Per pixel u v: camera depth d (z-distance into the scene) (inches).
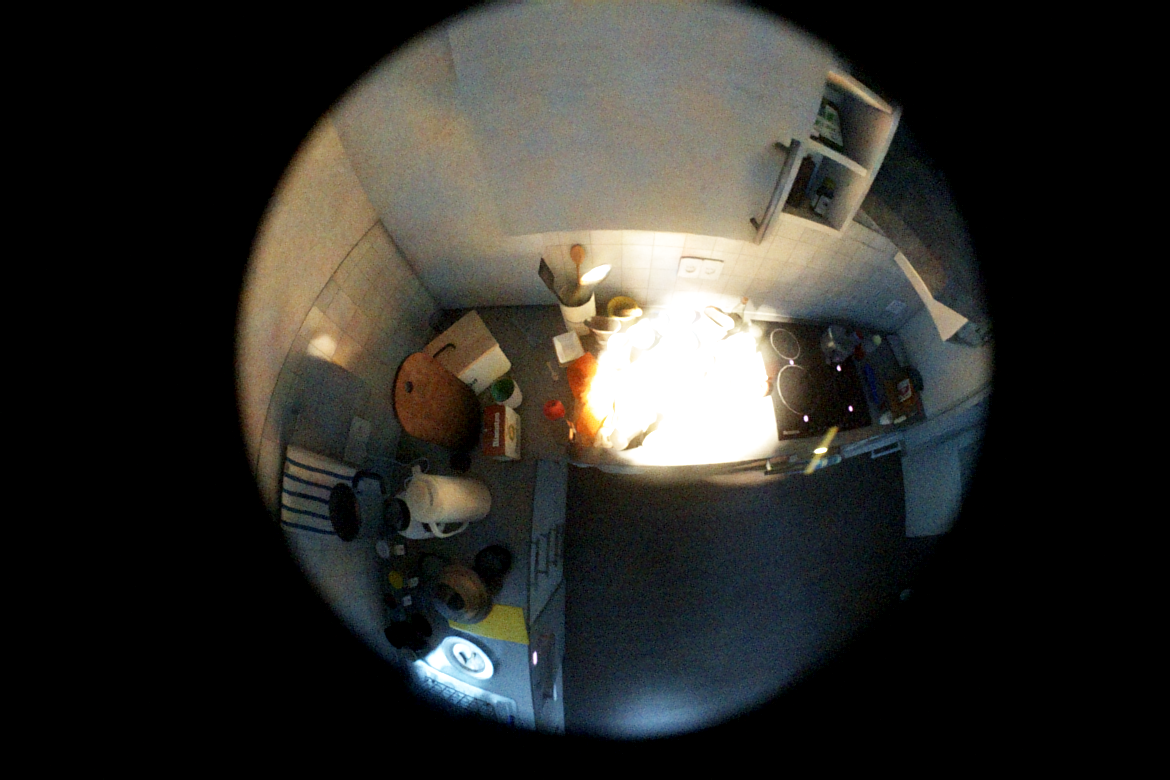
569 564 47.00
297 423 10.58
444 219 24.08
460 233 26.39
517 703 8.84
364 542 16.04
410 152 15.09
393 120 10.91
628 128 8.48
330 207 12.54
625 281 34.46
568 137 8.88
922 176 5.85
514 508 24.68
